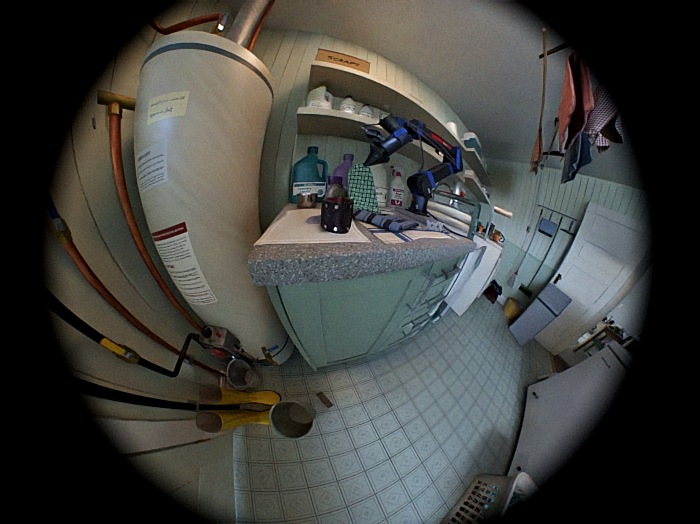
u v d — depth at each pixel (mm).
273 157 468
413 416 220
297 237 181
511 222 771
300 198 389
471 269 578
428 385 405
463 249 285
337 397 404
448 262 372
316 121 326
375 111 447
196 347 176
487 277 663
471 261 473
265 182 523
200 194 119
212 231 177
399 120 211
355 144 565
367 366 634
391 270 193
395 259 185
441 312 1058
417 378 485
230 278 250
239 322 285
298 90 252
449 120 507
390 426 191
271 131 373
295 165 449
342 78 186
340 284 228
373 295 289
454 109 395
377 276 249
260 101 111
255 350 363
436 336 801
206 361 187
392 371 579
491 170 859
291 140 450
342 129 416
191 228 123
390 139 270
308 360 403
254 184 291
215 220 178
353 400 388
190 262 136
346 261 158
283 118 350
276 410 183
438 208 573
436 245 220
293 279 146
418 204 374
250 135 166
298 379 482
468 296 861
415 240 227
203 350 209
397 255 182
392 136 265
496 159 665
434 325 920
